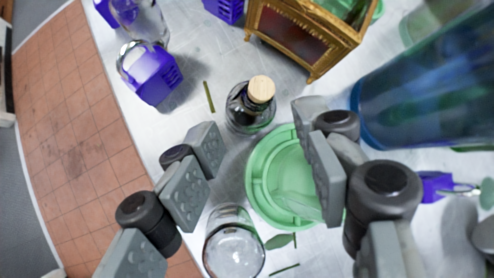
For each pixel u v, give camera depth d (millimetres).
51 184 1211
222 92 206
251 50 207
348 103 178
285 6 122
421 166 144
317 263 159
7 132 1394
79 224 1127
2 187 1328
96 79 1254
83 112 1235
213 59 213
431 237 124
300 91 191
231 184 191
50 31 1464
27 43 1523
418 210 137
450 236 113
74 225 1133
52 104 1308
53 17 1496
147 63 163
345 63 184
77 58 1325
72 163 1197
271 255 171
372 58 177
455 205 119
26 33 1563
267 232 177
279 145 169
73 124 1238
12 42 1608
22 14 1671
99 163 1158
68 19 1435
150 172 208
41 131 1295
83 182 1162
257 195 174
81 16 1403
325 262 157
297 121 57
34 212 1215
